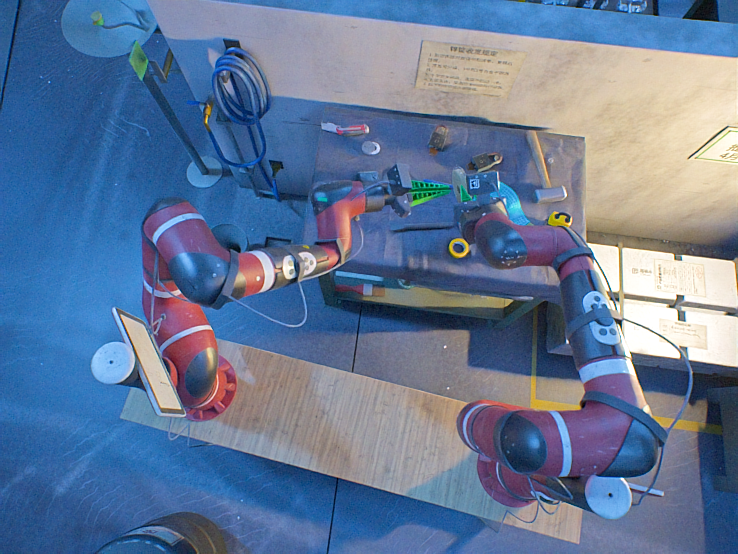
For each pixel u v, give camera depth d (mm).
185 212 954
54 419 2215
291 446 1515
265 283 1027
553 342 2145
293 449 1513
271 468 2160
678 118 1617
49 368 2281
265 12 1421
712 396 2230
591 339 903
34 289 2391
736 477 2037
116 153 2612
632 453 789
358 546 2073
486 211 1111
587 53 1408
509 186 1662
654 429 810
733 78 1428
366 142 1693
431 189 1354
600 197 2164
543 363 2303
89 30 1653
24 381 2263
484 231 1051
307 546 2072
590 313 922
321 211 1229
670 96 1527
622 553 2074
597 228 2457
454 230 1613
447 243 1600
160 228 938
